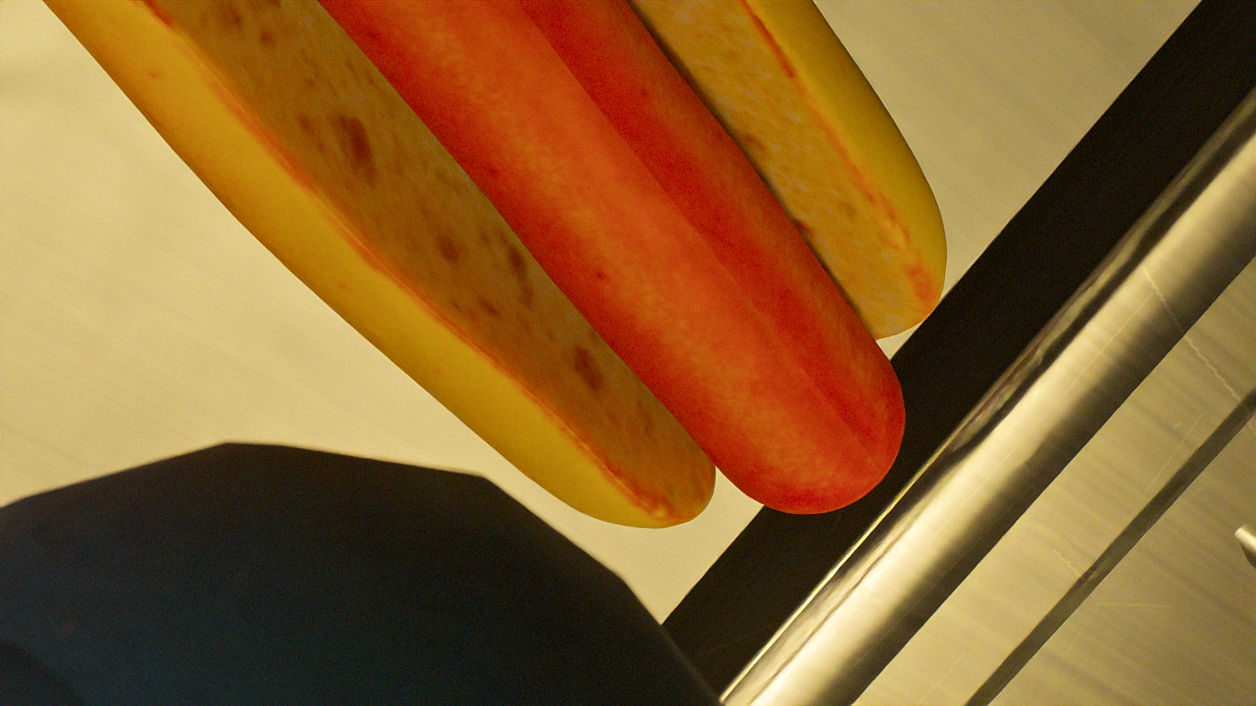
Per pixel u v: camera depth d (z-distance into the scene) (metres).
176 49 0.148
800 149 0.175
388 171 0.168
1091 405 0.259
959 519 0.261
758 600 0.269
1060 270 0.256
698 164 0.165
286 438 0.205
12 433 0.193
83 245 0.186
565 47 0.154
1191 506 0.289
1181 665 0.307
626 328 0.171
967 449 0.257
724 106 0.176
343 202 0.160
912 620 0.268
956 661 0.277
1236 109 0.248
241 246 0.192
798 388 0.176
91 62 0.177
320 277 0.165
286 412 0.203
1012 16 0.212
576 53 0.154
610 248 0.164
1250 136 0.247
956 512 0.260
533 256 0.173
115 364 0.193
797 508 0.186
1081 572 0.278
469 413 0.176
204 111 0.153
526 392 0.173
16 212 0.182
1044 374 0.255
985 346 0.260
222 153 0.156
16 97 0.176
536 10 0.151
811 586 0.263
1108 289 0.252
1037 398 0.256
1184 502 0.288
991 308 0.262
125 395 0.195
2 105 0.176
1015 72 0.216
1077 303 0.253
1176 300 0.256
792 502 0.185
